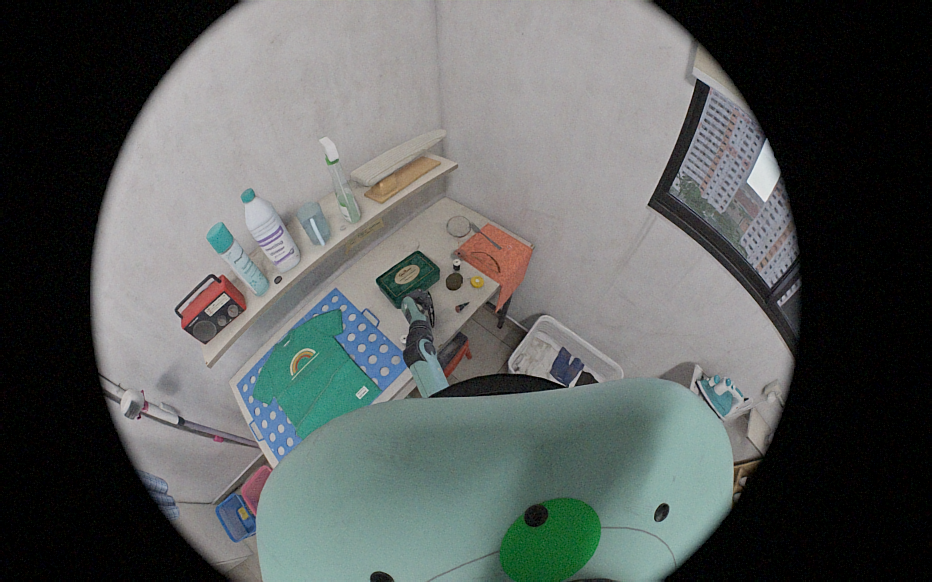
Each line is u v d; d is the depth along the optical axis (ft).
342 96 2.049
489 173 3.457
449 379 5.383
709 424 0.173
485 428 0.214
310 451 0.203
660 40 0.812
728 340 1.906
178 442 2.069
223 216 1.816
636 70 1.225
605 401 0.221
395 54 2.073
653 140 1.598
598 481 0.172
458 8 1.708
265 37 1.017
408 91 2.575
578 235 3.083
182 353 1.933
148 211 1.069
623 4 0.751
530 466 0.189
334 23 1.352
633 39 0.997
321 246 2.231
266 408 2.511
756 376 1.562
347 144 2.500
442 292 3.339
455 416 0.227
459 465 0.194
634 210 2.255
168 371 1.785
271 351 2.928
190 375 2.116
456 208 4.220
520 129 2.615
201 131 1.169
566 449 0.194
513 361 4.379
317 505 0.169
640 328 3.145
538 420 0.216
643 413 0.201
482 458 0.197
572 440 0.198
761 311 1.348
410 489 0.183
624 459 0.178
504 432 0.210
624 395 0.222
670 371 3.037
